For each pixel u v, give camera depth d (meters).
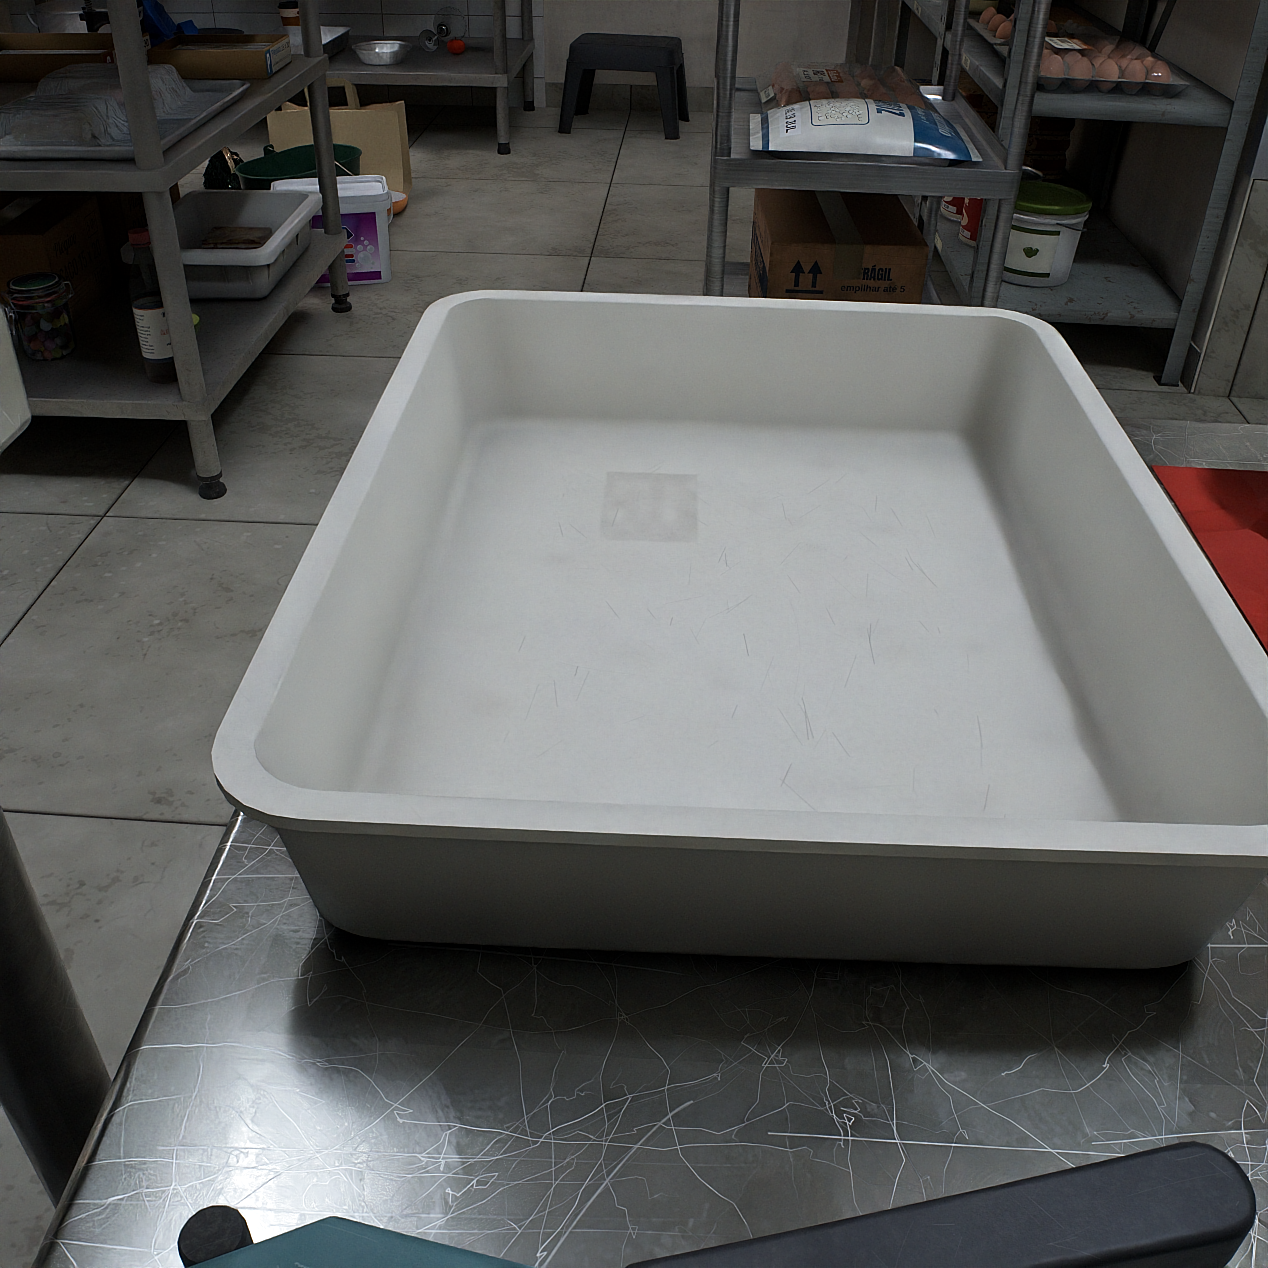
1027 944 0.326
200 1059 0.309
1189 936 0.322
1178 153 2.475
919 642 0.460
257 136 3.906
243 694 0.328
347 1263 0.229
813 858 0.304
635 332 0.579
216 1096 0.301
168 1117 0.295
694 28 4.113
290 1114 0.297
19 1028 0.401
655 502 0.543
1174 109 2.108
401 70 3.641
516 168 3.610
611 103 4.268
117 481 2.003
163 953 1.211
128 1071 0.306
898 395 0.589
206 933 0.343
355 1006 0.324
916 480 0.565
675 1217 0.278
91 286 2.175
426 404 0.509
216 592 1.740
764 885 0.312
